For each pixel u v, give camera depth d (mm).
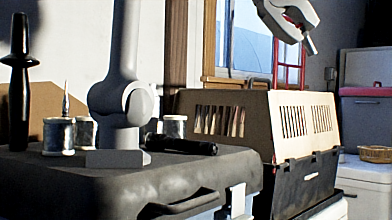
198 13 1797
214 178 701
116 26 639
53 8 1213
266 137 1033
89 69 1324
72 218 526
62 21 1238
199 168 674
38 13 1175
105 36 1374
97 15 1344
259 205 1053
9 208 623
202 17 1822
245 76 2354
